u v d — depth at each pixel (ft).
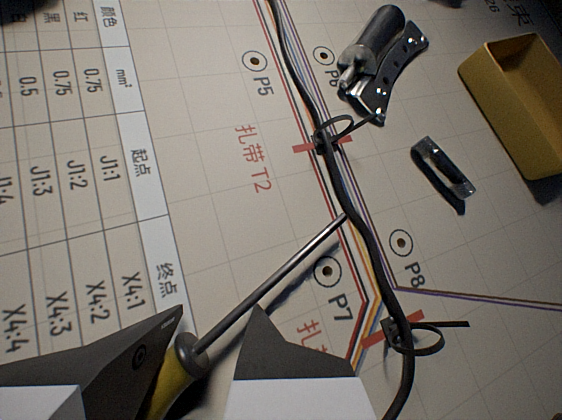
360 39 0.603
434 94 0.722
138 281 0.416
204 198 0.480
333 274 0.501
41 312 0.374
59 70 0.479
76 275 0.397
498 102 0.699
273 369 0.212
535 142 0.656
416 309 0.524
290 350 0.241
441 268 0.566
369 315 0.496
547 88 0.792
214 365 0.409
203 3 0.608
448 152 0.672
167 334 0.336
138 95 0.504
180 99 0.524
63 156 0.440
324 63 0.651
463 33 0.841
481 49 0.691
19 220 0.399
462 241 0.601
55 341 0.369
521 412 0.518
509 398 0.520
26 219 0.401
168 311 0.355
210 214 0.474
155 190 0.462
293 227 0.507
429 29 0.801
